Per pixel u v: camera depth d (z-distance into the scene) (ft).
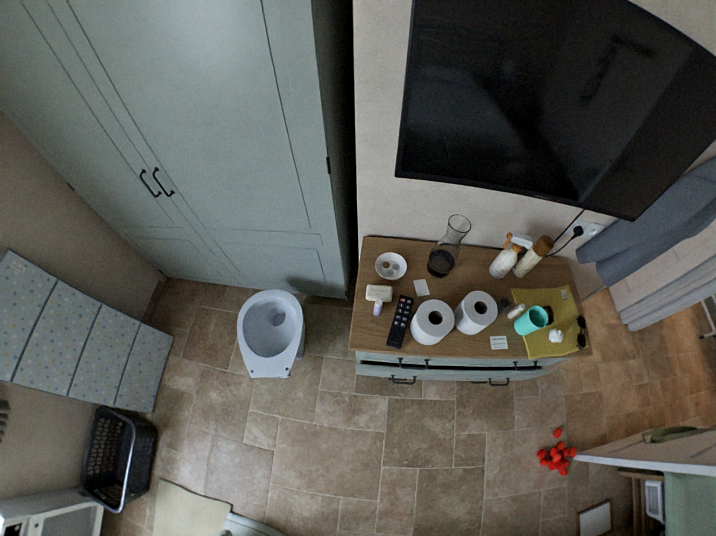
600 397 4.107
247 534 2.889
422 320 2.160
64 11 0.744
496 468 3.628
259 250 3.921
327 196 2.761
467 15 0.768
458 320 2.356
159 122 1.882
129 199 2.937
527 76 0.949
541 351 2.268
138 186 2.696
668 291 3.622
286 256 4.002
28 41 0.798
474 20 0.781
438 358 2.684
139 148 2.140
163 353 4.553
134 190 2.765
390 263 2.809
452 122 1.286
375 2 1.037
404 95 1.190
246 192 2.782
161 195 2.859
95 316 3.172
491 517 3.119
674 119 0.788
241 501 3.292
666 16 0.570
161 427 3.856
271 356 4.015
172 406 4.124
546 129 1.179
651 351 4.507
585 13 0.588
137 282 4.728
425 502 3.390
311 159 2.324
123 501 2.348
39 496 1.559
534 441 3.821
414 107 1.242
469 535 2.971
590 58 0.752
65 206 2.719
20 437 1.638
